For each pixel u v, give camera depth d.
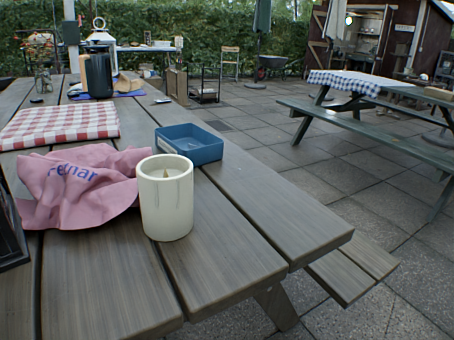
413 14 4.921
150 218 0.320
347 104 2.628
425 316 0.974
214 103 4.064
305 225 0.383
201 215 0.390
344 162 2.358
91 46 0.882
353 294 0.603
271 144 2.642
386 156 2.562
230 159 0.572
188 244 0.334
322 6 6.321
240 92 4.994
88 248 0.312
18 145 0.541
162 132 0.609
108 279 0.275
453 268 1.214
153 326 0.233
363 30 7.999
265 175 0.515
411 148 1.571
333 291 0.617
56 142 0.578
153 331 0.235
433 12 4.989
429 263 1.255
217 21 5.859
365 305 1.038
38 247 0.309
